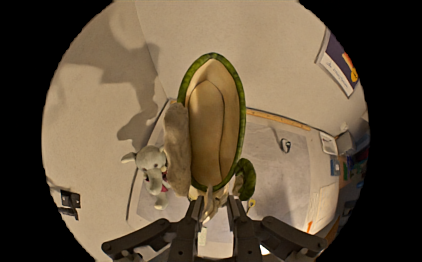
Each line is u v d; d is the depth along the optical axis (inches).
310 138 16.53
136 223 10.77
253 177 2.15
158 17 5.77
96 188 6.72
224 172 5.38
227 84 3.84
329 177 10.71
